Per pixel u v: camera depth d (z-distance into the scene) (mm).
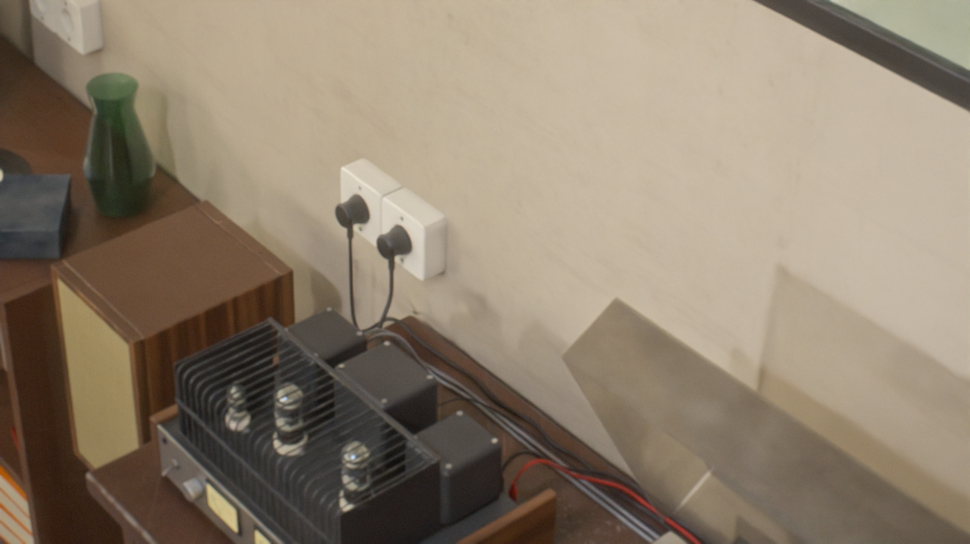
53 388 2640
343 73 2378
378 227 2354
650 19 1914
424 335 2349
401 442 2007
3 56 3090
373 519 1853
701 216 1945
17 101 2971
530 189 2153
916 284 1745
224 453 1966
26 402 2614
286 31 2452
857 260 1794
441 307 2371
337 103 2410
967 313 1708
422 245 2290
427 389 2004
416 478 1877
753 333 1939
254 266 2385
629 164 2007
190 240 2425
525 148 2137
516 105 2125
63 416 2674
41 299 2565
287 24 2445
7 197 2650
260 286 2354
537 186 2141
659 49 1917
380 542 1875
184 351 2302
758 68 1818
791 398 1924
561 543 2043
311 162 2504
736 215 1904
